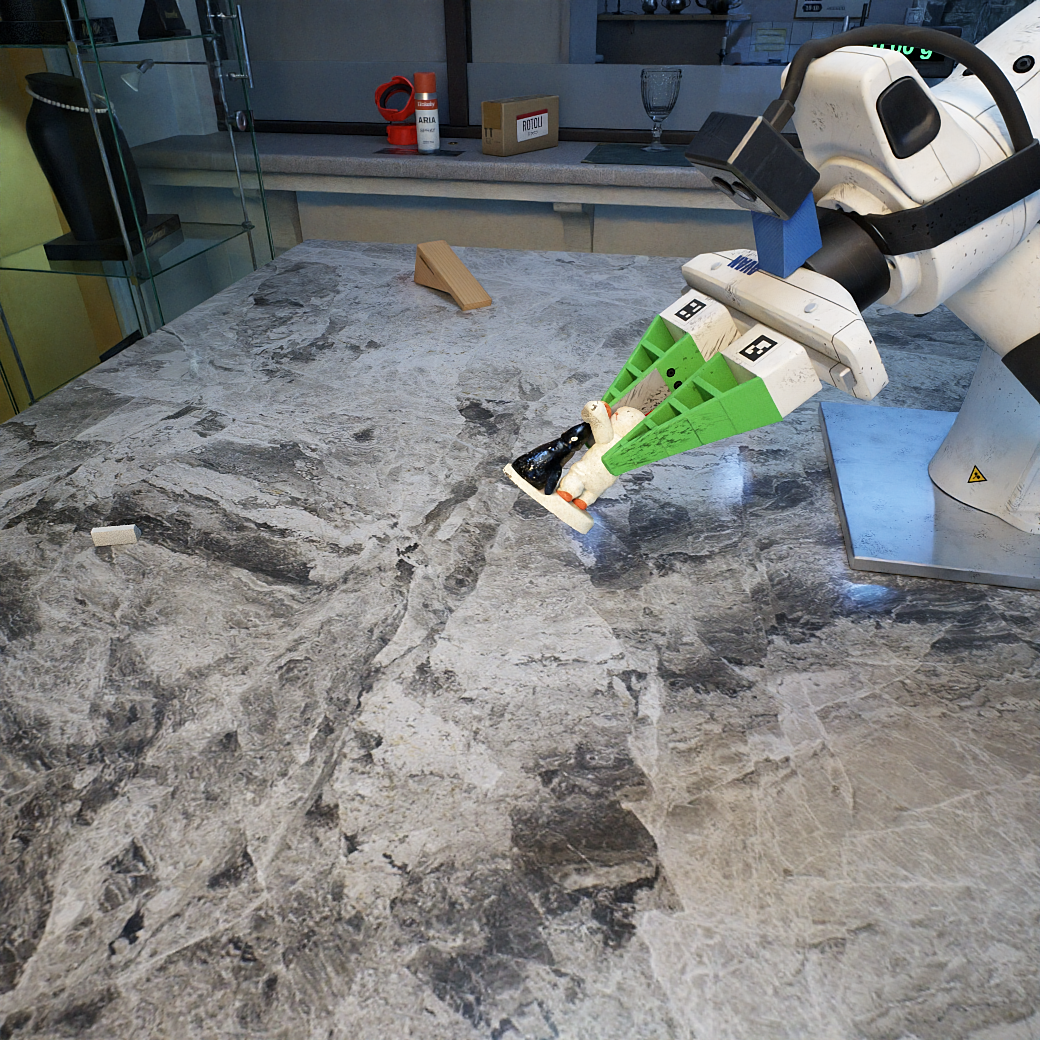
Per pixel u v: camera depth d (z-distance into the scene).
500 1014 0.417
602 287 1.421
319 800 0.528
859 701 0.597
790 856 0.492
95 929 0.456
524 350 1.178
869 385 0.343
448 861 0.490
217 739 0.571
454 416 0.998
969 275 0.380
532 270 1.509
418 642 0.654
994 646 0.646
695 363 0.420
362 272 1.506
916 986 0.427
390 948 0.446
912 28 0.337
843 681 0.615
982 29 6.056
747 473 0.877
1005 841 0.499
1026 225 0.372
